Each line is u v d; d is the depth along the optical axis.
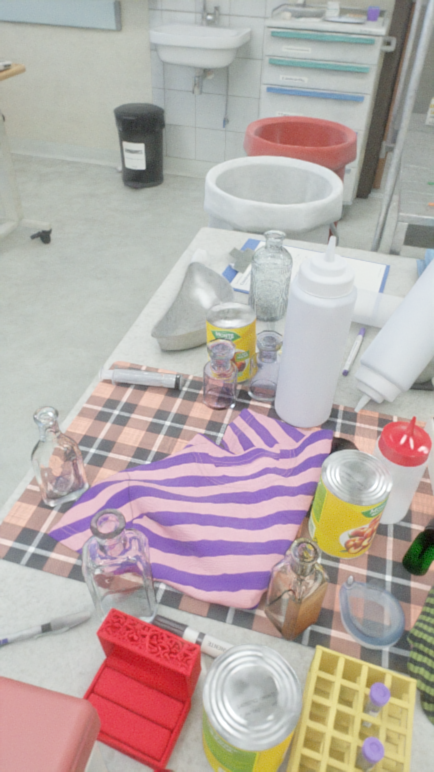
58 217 3.044
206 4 2.943
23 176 3.498
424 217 1.135
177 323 0.955
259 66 3.093
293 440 0.745
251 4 2.915
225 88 3.214
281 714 0.402
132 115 3.120
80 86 3.437
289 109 2.770
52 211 3.103
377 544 0.629
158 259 2.709
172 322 0.941
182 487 0.668
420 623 0.528
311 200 1.543
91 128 3.592
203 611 0.562
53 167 3.640
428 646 0.507
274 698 0.410
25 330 2.213
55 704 0.318
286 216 1.296
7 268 2.592
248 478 0.676
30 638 0.537
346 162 1.708
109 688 0.485
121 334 2.213
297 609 0.496
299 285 0.647
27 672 0.513
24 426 1.800
